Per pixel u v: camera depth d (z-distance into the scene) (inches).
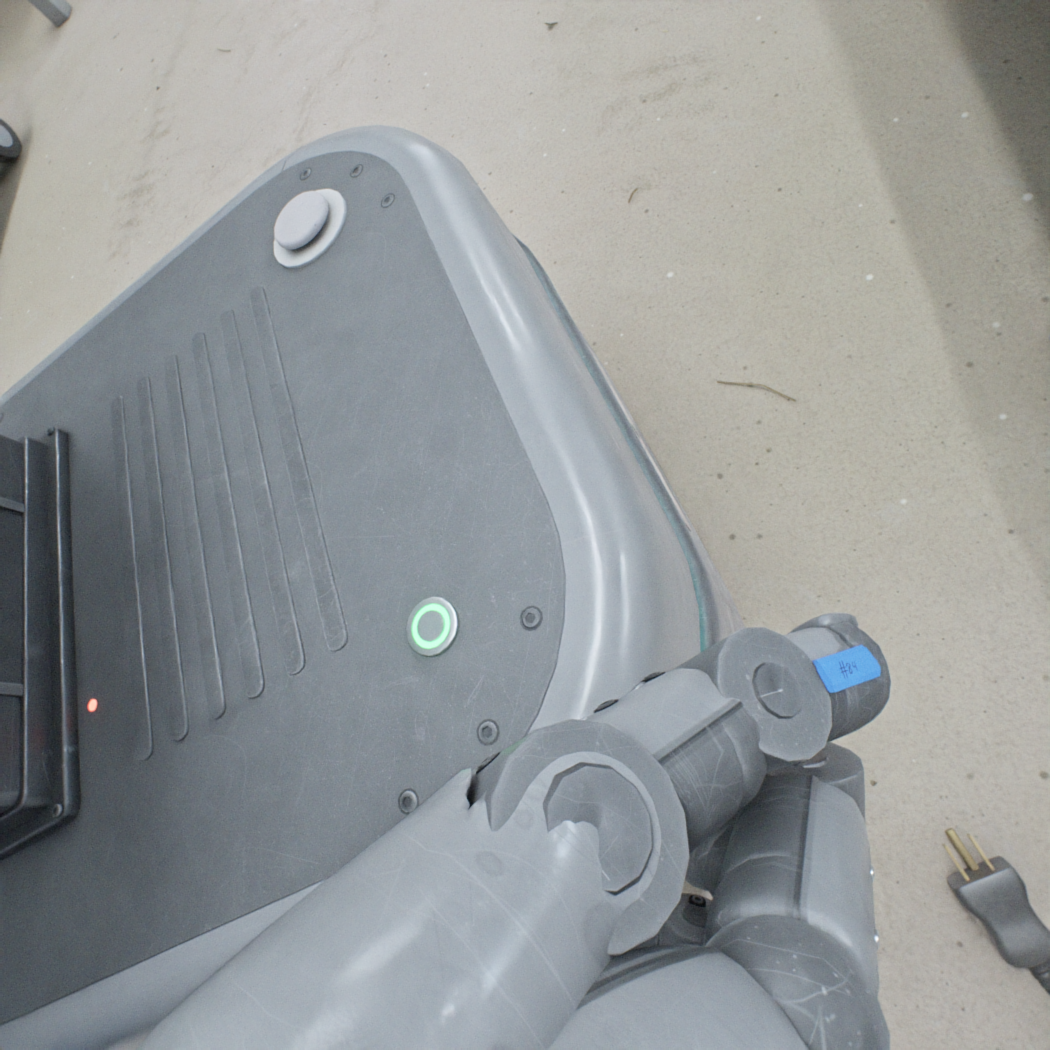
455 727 9.01
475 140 27.78
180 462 13.42
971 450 16.17
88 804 11.73
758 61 22.52
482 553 9.65
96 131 45.78
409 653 9.69
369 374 11.81
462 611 9.50
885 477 16.86
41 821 11.72
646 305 21.59
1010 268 17.01
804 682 3.59
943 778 14.50
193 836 10.46
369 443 11.30
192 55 42.57
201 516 12.70
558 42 27.32
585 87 25.84
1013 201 17.47
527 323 10.88
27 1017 10.91
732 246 20.83
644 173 23.26
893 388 17.42
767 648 3.62
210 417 13.42
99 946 10.64
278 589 11.15
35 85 54.17
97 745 12.09
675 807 2.86
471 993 2.06
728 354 19.80
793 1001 2.44
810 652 3.82
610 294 22.35
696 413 19.69
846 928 2.82
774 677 3.51
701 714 3.24
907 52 20.14
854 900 3.01
